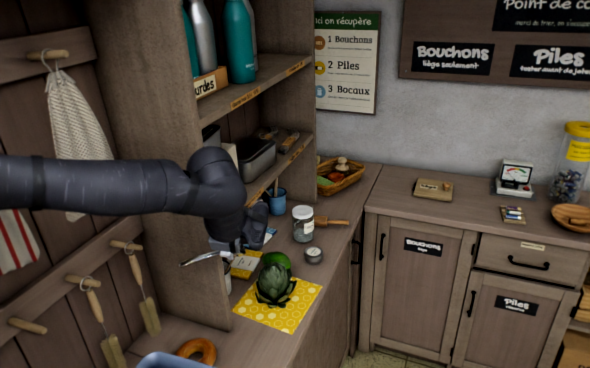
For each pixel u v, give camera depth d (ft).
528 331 5.390
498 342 5.653
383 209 5.240
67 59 2.456
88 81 2.685
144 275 3.493
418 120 5.936
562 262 4.755
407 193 5.554
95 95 2.752
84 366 3.017
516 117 5.429
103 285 3.073
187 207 1.734
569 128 4.816
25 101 2.316
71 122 2.368
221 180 1.818
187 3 3.008
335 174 5.851
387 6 5.387
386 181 5.873
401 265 5.660
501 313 5.416
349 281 5.672
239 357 3.332
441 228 5.137
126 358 3.361
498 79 5.174
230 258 2.823
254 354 3.352
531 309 5.219
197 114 2.649
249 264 4.302
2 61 2.114
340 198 5.497
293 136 4.680
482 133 5.687
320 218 4.987
